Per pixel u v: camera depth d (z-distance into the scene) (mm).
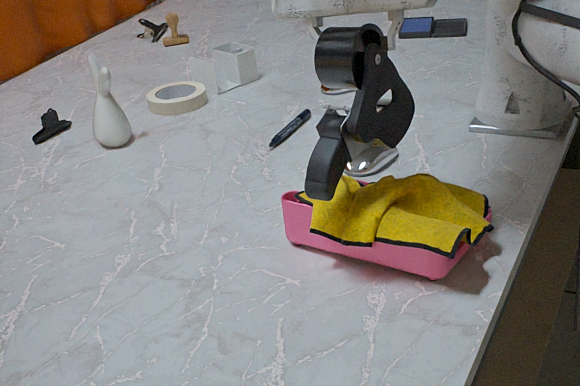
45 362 939
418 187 1053
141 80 1769
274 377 875
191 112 1574
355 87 992
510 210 1128
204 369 898
